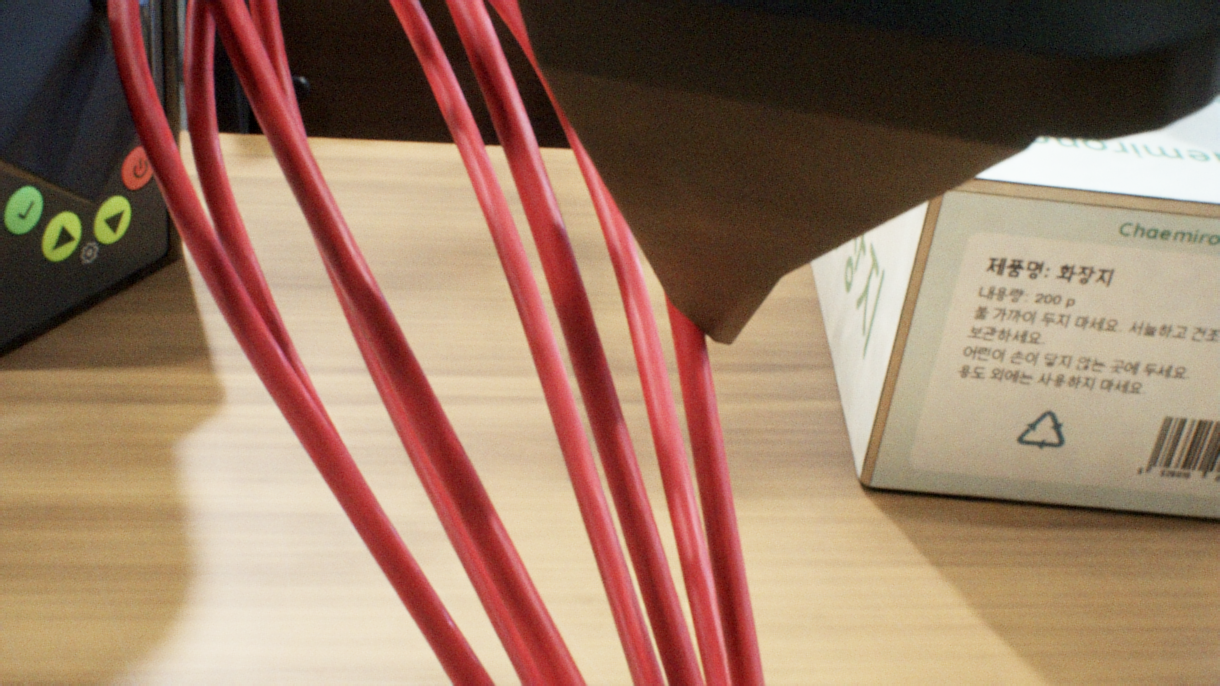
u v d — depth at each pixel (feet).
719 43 0.218
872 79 0.213
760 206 0.288
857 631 1.189
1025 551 1.290
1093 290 1.229
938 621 1.209
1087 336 1.251
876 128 0.223
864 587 1.231
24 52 0.498
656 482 1.307
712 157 0.262
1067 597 1.250
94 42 0.525
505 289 1.521
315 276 1.500
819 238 0.301
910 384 1.273
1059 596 1.249
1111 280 1.225
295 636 1.117
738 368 1.458
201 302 1.443
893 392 1.278
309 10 1.917
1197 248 1.211
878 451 1.309
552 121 2.053
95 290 1.412
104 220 1.386
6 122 0.495
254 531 1.201
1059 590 1.255
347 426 1.319
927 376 1.269
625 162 0.282
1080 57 0.197
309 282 1.491
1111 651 1.204
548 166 1.736
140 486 1.228
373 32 1.946
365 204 1.622
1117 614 1.240
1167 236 1.205
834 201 0.270
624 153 0.276
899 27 0.204
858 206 0.269
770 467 1.342
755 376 1.450
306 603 1.145
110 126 0.541
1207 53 0.200
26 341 1.356
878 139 0.228
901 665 1.165
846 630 1.189
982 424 1.294
